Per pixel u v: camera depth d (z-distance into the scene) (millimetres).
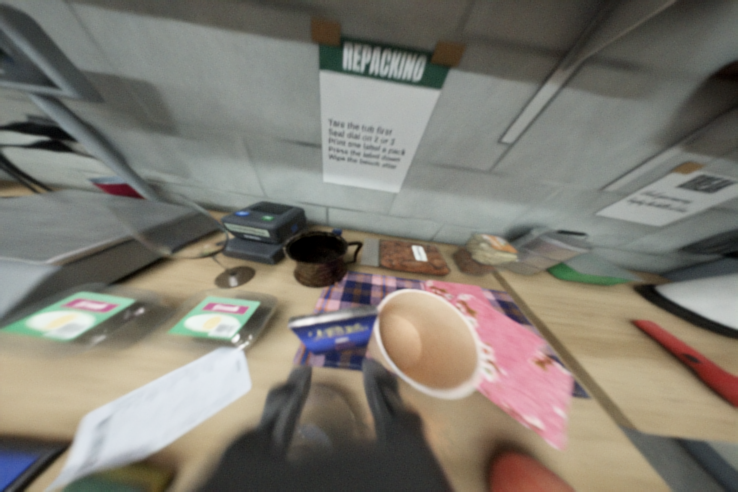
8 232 225
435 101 266
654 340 320
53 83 208
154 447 143
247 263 347
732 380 240
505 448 172
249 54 245
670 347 296
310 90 271
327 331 147
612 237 465
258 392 183
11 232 226
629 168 319
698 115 251
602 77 230
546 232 374
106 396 165
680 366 280
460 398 202
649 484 164
